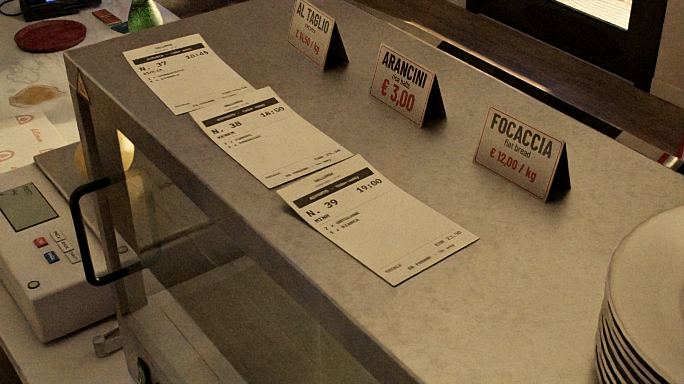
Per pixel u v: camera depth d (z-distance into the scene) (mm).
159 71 866
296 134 763
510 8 4237
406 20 4389
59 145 1607
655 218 542
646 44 3647
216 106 790
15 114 1759
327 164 723
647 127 3493
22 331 1244
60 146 1604
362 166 708
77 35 2048
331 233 646
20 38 2041
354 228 650
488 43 4153
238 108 792
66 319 1209
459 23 4346
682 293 501
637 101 3667
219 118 780
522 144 684
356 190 687
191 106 808
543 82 3821
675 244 529
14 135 1640
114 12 2170
